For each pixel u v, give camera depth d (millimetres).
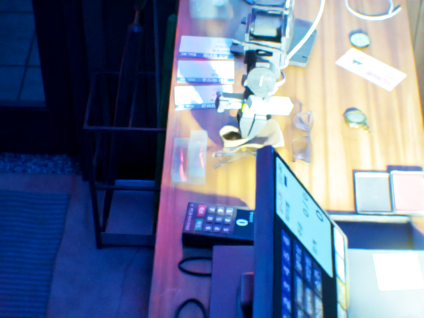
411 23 3078
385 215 2230
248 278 1801
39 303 3216
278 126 2395
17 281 3277
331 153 2357
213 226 2165
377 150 2363
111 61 3217
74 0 3066
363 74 2533
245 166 2330
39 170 3604
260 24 2219
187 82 2514
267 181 1752
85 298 3240
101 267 3322
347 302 1850
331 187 2288
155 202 3283
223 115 2438
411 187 2268
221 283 1973
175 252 2166
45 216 3456
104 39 3162
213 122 2423
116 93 3303
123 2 3066
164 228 2209
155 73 3177
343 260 1904
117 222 3400
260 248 1663
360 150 2363
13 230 3417
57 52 3344
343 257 1906
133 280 3288
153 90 3289
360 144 2376
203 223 2171
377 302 1942
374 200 2258
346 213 2237
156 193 3268
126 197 3472
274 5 2234
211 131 2403
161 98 3133
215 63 2557
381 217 2210
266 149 1803
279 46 2211
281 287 1633
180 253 2164
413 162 2338
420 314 1923
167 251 2168
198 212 2188
